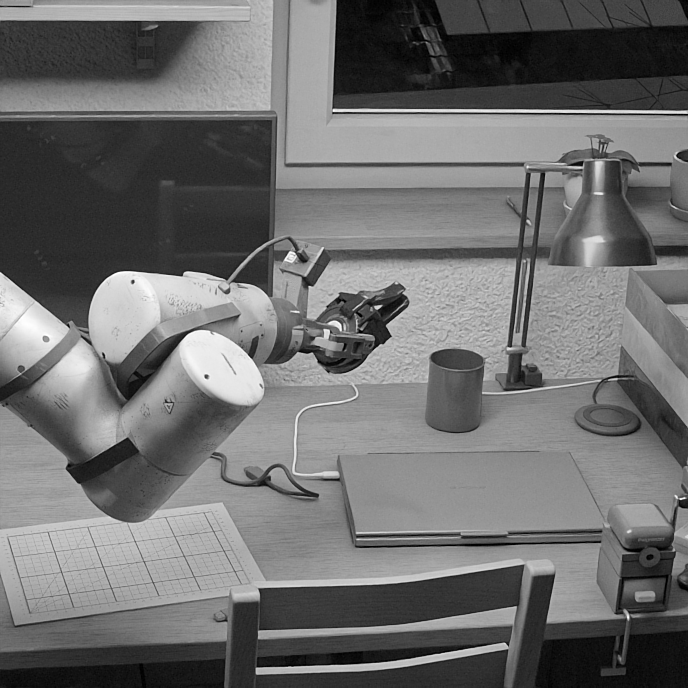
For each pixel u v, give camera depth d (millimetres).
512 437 2286
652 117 2615
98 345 1615
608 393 2443
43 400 1591
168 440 1583
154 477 1610
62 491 2078
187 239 2177
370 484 2086
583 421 2321
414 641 1819
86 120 2090
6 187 2107
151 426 1585
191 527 2002
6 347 1581
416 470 2128
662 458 2243
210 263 2196
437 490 2078
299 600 1631
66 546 1944
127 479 1614
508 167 2608
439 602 1666
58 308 2185
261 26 2251
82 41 2218
